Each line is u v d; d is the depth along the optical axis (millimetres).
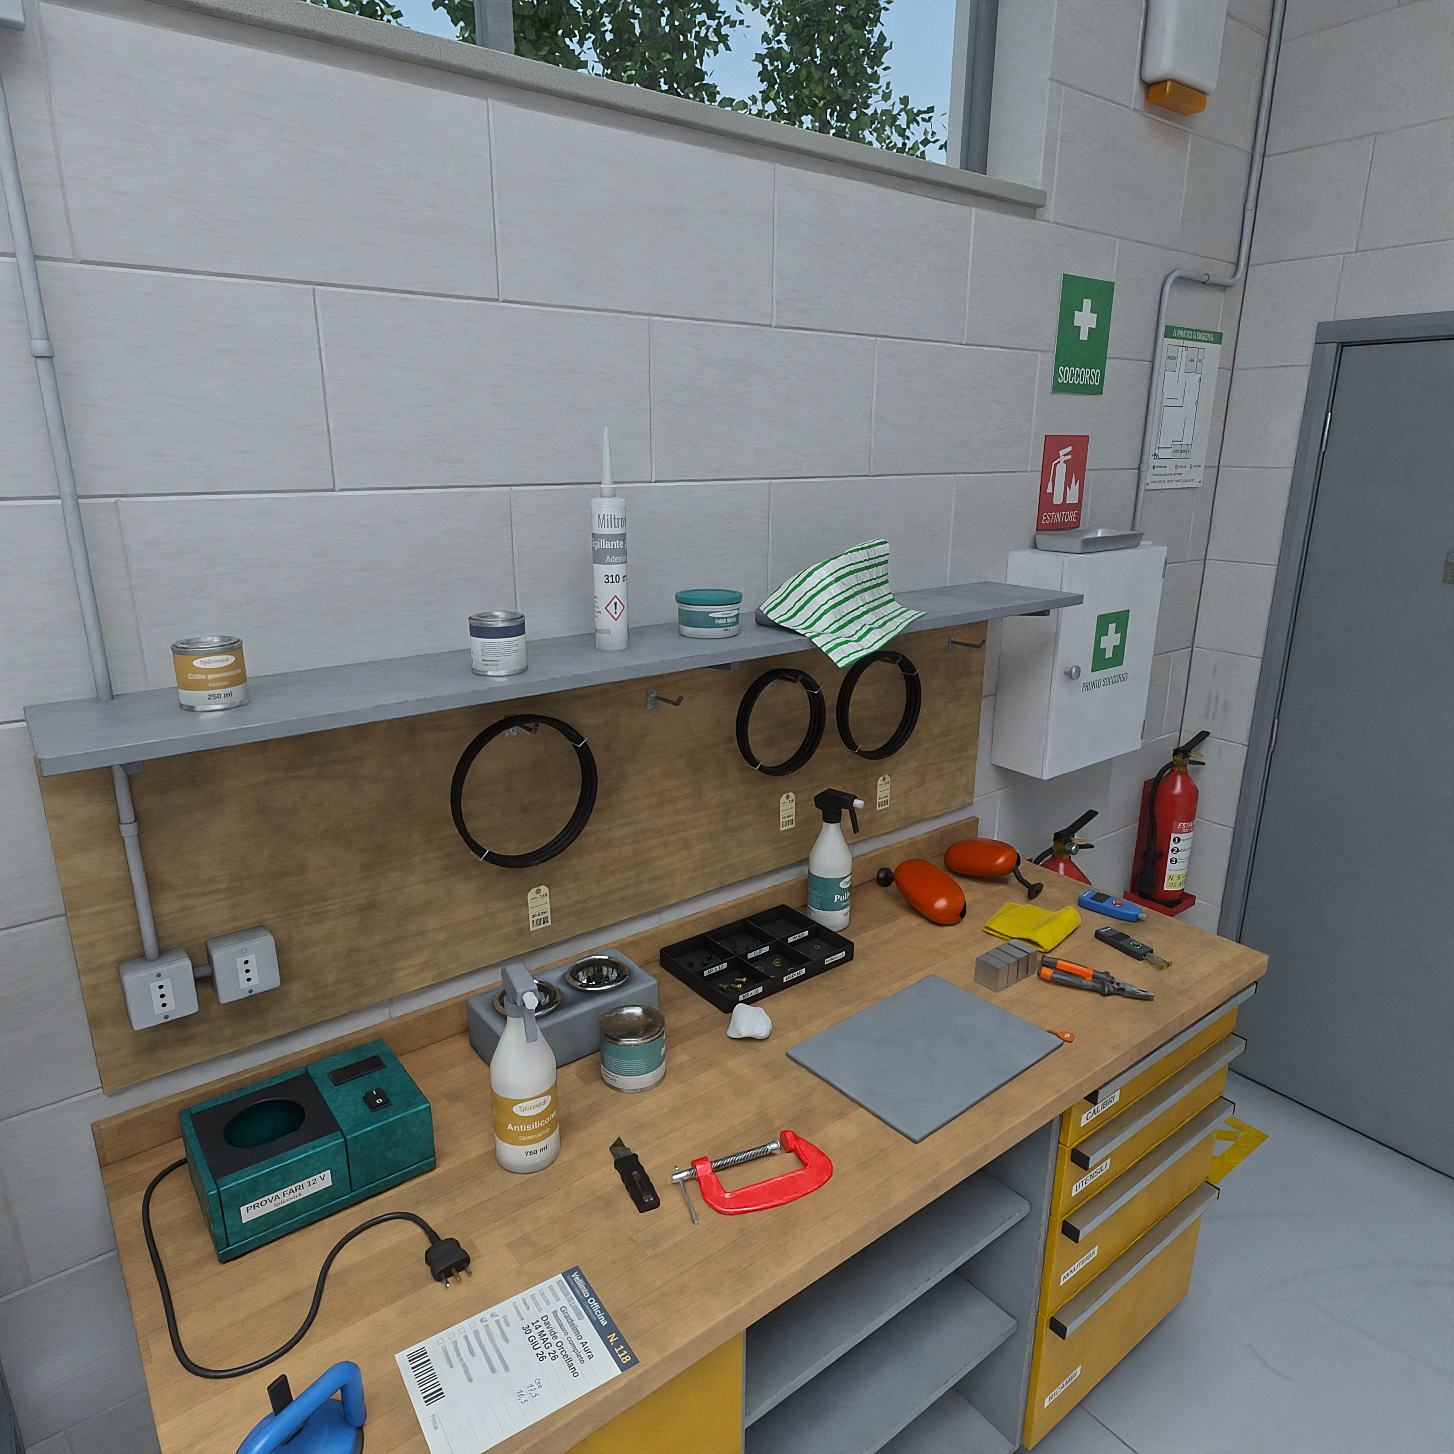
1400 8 2170
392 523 1333
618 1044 1401
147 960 1238
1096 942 1853
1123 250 2179
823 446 1773
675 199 1481
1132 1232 1794
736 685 1757
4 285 1029
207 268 1136
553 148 1350
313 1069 1304
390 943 1457
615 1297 1083
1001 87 1995
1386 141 2231
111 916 1217
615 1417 1035
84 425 1099
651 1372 1007
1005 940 1859
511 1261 1130
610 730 1612
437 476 1356
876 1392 1550
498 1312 1063
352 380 1260
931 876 1942
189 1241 1156
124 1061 1265
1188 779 2718
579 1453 1014
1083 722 2240
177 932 1269
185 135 1095
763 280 1612
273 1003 1369
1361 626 2442
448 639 1420
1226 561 2679
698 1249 1147
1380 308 2295
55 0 1005
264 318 1183
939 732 2147
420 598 1381
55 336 1065
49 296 1054
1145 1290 1901
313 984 1398
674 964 1720
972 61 1993
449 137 1265
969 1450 1726
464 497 1386
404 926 1465
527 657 1379
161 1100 1311
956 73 2072
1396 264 2256
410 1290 1091
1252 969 1773
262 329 1185
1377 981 2553
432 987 1536
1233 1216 2375
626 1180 1236
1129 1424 1872
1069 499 2263
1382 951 2531
